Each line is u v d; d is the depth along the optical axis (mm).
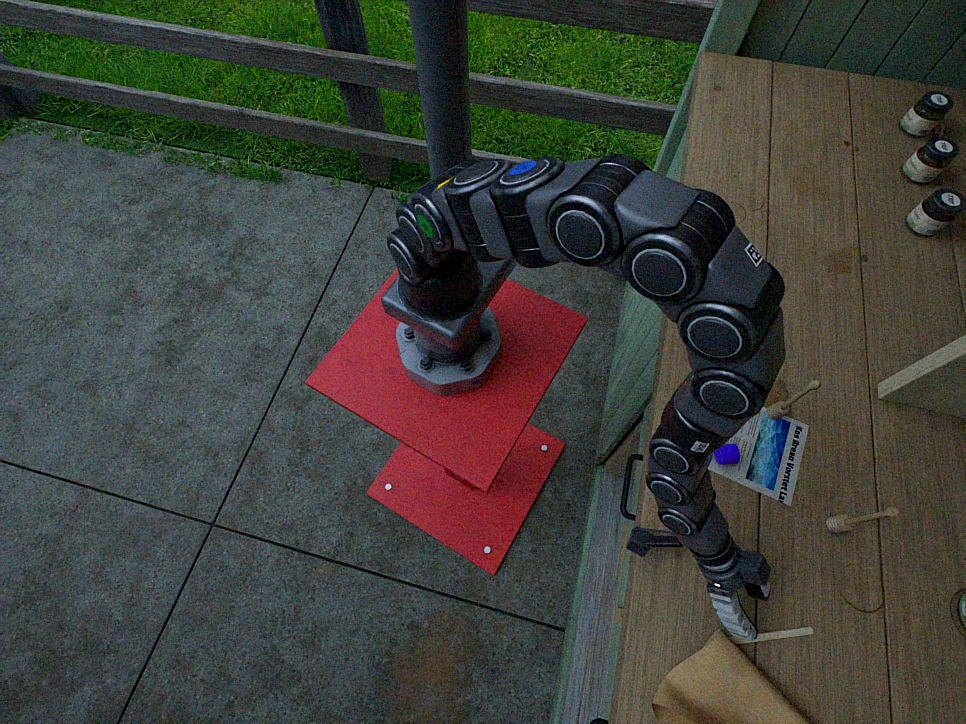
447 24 439
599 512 1374
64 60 2412
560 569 1427
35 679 1331
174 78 2345
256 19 2538
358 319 848
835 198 900
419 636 1360
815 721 568
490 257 420
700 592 627
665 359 767
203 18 2568
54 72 2269
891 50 1031
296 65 1640
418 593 1406
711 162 943
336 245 1941
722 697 569
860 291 814
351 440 1601
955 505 667
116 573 1441
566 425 1611
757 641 604
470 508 1491
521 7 1300
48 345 1770
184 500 1528
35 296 1861
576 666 1219
